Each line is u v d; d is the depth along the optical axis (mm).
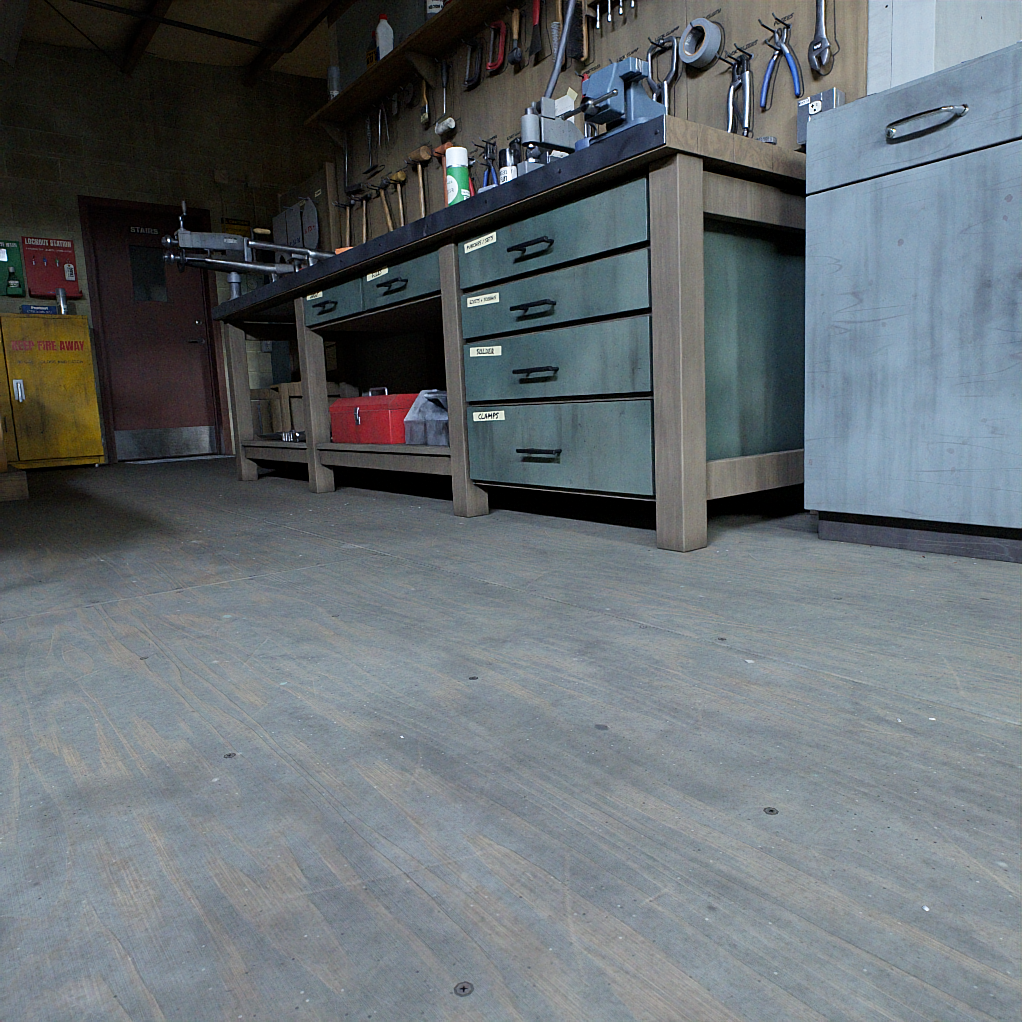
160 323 6470
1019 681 856
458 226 2077
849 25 1910
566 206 1806
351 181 4070
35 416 5431
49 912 529
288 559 1769
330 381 4345
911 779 654
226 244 3665
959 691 836
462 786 677
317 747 770
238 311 3565
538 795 656
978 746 708
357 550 1843
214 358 6641
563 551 1715
